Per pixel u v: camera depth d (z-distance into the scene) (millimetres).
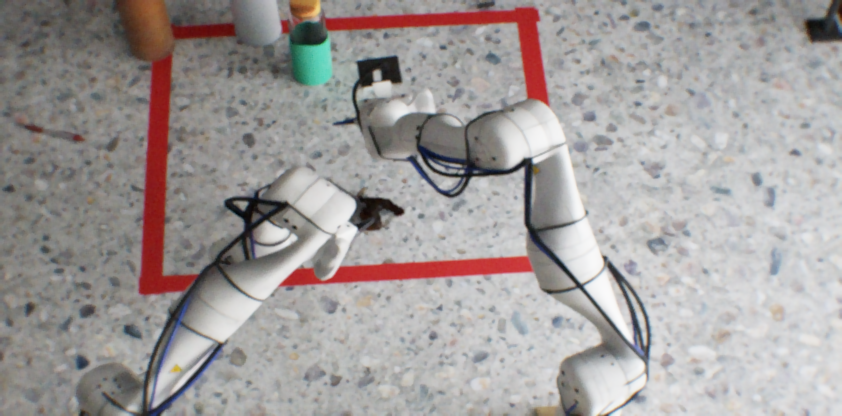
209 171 2582
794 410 2298
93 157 2603
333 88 2687
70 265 2471
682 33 2758
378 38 2756
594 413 2023
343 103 2667
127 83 2701
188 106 2667
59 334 2393
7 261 2477
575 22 2776
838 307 2407
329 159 2594
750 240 2487
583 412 2034
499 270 2458
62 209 2538
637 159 2588
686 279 2443
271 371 2352
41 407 2315
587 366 1983
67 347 2379
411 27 2771
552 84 2688
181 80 2703
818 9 2794
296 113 2655
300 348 2376
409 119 2045
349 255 2478
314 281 2449
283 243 2055
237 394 2328
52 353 2373
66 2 2823
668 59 2721
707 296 2424
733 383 2329
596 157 2591
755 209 2523
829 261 2460
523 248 2483
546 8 2797
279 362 2361
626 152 2597
